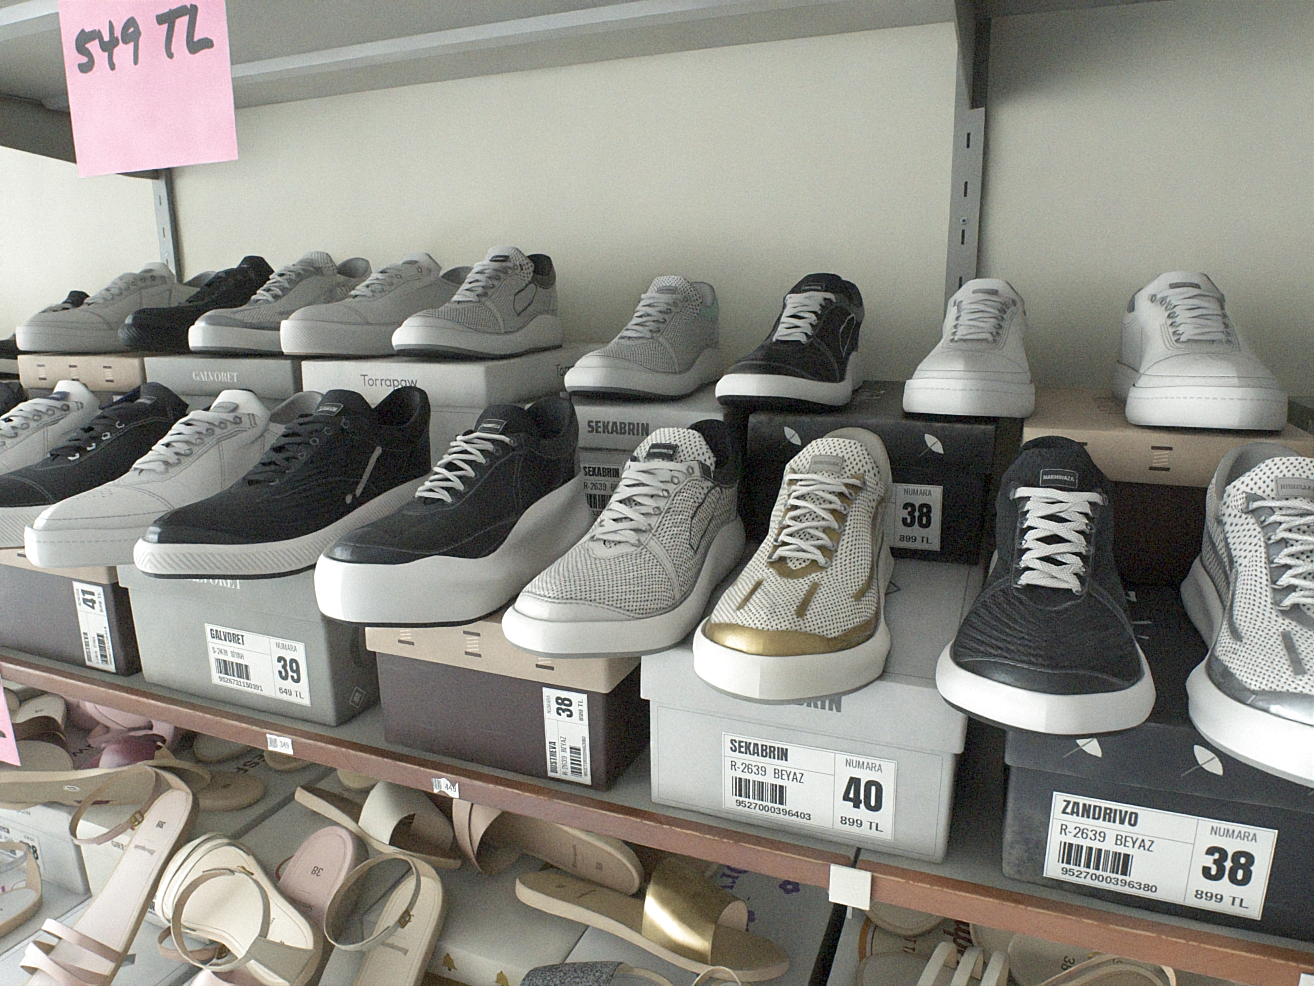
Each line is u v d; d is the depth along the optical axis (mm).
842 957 732
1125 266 891
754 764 501
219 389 892
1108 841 431
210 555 538
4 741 755
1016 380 631
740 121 1008
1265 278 846
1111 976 606
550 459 635
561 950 745
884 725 461
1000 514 506
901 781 469
